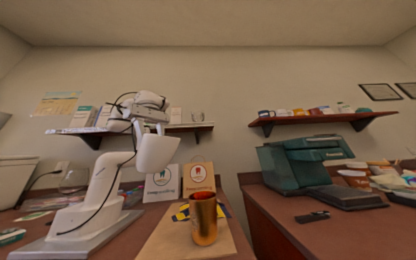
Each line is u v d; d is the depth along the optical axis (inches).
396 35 54.83
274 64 49.28
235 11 41.16
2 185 21.44
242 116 36.70
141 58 47.48
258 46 54.95
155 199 21.14
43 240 11.57
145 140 9.51
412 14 46.10
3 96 36.42
